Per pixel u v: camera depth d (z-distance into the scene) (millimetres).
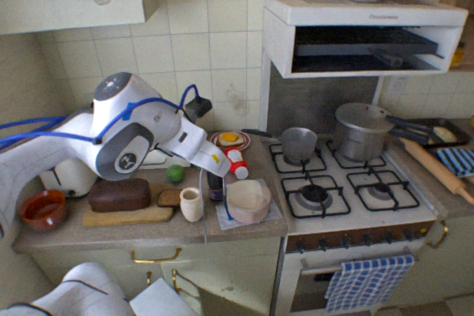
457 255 1179
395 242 1022
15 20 756
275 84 1207
